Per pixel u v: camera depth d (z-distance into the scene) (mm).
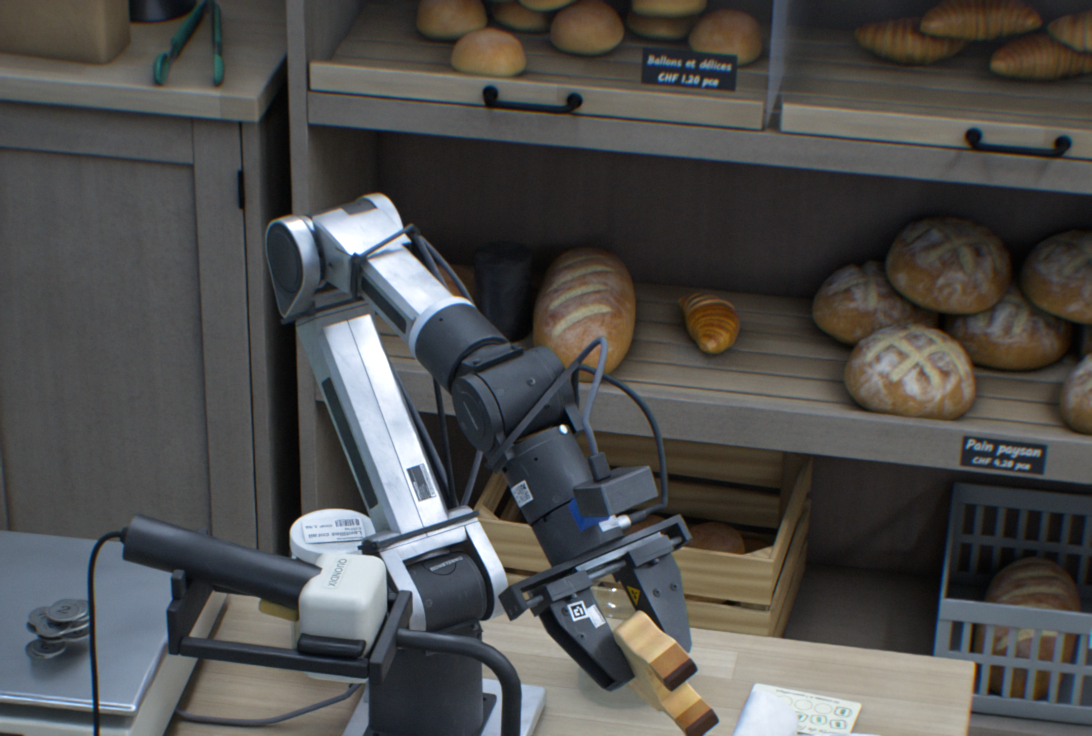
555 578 2138
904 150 3441
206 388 3820
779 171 3871
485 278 3806
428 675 2355
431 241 4035
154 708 2371
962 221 3805
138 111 3612
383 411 2347
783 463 4054
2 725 2320
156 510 3949
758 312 3926
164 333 3799
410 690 2371
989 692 3889
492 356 2154
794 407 3663
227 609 2591
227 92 3578
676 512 4144
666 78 3464
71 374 3863
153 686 2361
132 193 3700
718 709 2464
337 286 2286
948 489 4067
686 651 2132
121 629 2385
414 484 2343
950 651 3823
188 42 3708
